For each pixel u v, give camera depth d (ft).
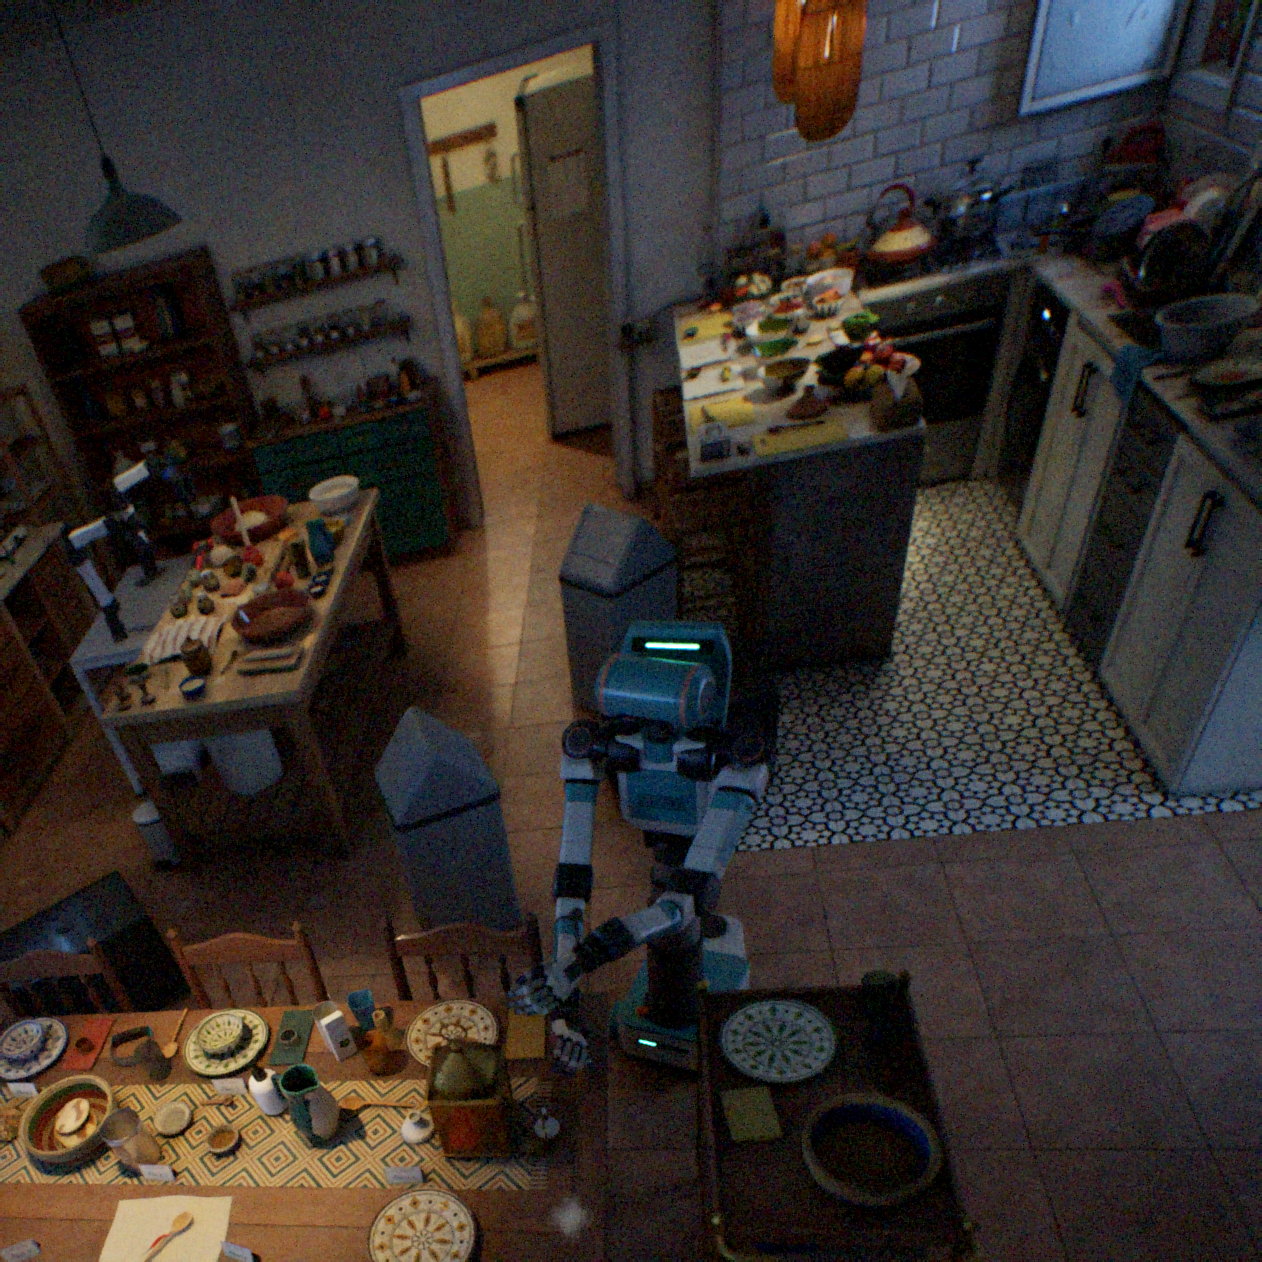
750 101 14.900
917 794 11.892
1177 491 10.541
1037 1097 8.890
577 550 13.290
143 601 15.506
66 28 15.513
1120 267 13.167
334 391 18.895
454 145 24.157
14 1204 7.862
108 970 9.199
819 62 10.760
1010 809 11.346
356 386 18.767
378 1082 7.763
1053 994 9.565
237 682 12.313
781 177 15.509
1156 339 12.432
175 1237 7.251
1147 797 10.949
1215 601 9.904
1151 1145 8.341
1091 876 10.409
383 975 12.099
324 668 16.175
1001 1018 9.531
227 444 19.246
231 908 13.775
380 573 16.404
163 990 12.570
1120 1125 8.525
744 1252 6.848
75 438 19.373
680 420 15.821
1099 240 13.238
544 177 18.949
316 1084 7.079
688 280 16.784
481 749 14.885
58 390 18.826
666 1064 9.889
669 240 16.413
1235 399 10.134
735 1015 7.010
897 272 14.990
